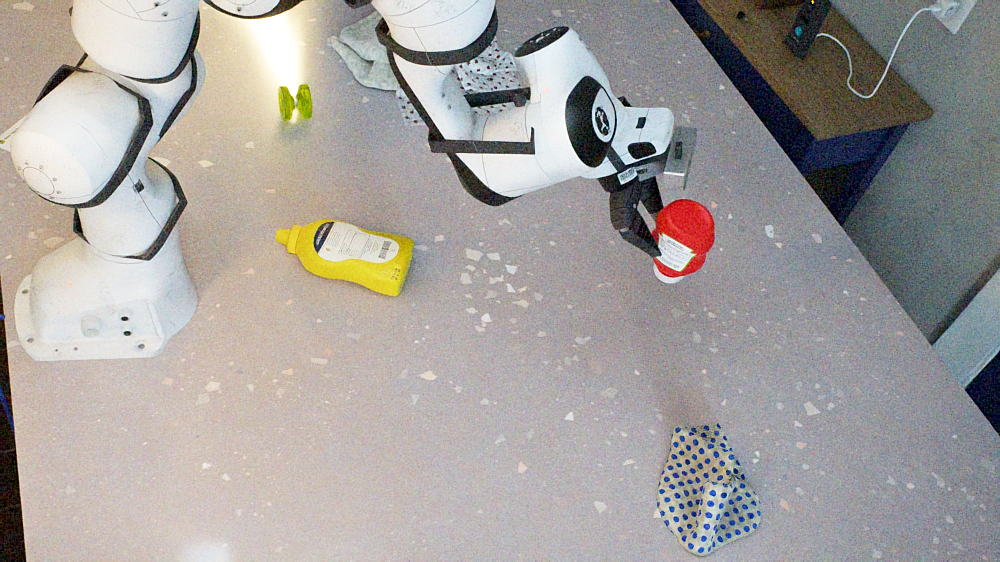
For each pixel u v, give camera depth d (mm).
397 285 1363
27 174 980
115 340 1256
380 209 1506
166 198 1143
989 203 1876
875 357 1499
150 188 1100
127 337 1260
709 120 1807
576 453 1288
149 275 1204
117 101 1010
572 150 1038
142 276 1199
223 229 1421
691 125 1787
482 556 1170
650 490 1272
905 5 1960
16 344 1237
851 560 1261
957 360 2000
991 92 1824
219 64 1652
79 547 1088
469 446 1264
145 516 1124
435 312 1396
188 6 914
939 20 1889
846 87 1922
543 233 1538
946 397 1474
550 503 1233
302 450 1216
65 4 1678
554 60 1074
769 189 1711
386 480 1211
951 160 1935
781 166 1759
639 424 1337
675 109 1809
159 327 1253
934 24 1907
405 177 1561
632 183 1197
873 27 2044
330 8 1811
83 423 1184
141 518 1122
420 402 1293
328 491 1187
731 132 1796
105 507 1122
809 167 1932
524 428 1298
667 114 1155
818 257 1621
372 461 1224
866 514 1311
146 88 1038
